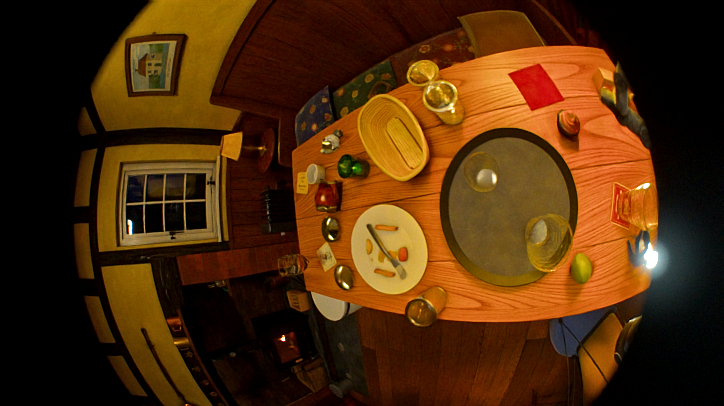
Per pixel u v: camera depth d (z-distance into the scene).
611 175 0.134
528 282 0.298
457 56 0.567
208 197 1.379
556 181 0.260
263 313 2.182
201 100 0.848
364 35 0.677
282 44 0.642
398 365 1.412
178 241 1.102
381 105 0.498
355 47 0.763
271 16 0.441
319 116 1.020
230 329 1.773
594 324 0.290
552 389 0.399
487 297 0.383
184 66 0.491
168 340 0.745
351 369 1.840
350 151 0.664
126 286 0.557
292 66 0.832
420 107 0.480
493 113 0.349
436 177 0.471
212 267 1.260
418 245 0.503
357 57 0.847
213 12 0.279
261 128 1.522
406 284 0.527
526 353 0.700
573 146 0.215
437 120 0.452
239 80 0.799
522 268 0.323
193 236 1.222
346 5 0.469
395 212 0.544
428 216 0.493
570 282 0.228
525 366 0.672
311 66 0.869
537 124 0.275
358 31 0.645
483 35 0.390
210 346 1.482
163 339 0.707
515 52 0.255
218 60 0.600
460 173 0.423
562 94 0.200
